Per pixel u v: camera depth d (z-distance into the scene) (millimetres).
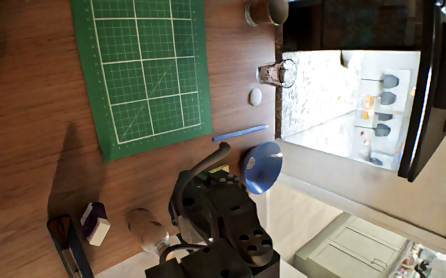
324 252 2508
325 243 2615
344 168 1268
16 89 227
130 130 318
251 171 493
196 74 354
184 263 133
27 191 261
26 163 253
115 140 309
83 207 310
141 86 309
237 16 369
